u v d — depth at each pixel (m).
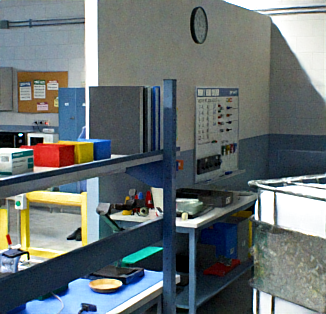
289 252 3.902
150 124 2.881
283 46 8.281
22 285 2.018
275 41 8.321
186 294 4.975
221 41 6.794
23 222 5.124
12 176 2.131
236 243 6.598
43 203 7.948
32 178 2.041
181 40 5.900
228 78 7.027
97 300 2.715
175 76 5.818
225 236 6.320
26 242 5.134
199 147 6.343
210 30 6.510
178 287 5.151
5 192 1.927
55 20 9.739
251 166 7.866
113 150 2.841
